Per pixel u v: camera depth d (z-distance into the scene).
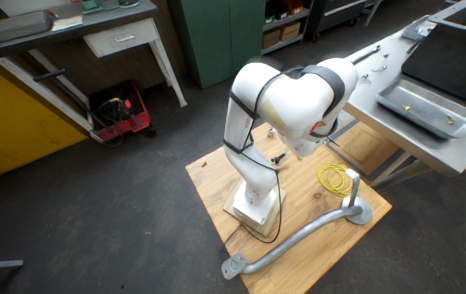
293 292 0.472
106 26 1.043
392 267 0.965
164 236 1.123
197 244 1.086
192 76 2.136
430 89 0.658
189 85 2.076
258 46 1.985
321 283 0.942
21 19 1.036
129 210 1.235
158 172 1.403
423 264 0.965
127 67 1.796
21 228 1.205
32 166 1.509
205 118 1.734
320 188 0.636
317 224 0.482
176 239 1.109
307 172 0.676
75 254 1.092
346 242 0.533
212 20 1.500
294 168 0.690
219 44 1.698
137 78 1.929
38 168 1.493
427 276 0.934
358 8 2.489
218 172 0.698
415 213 1.118
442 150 0.504
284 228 0.565
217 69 1.898
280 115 0.234
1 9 1.051
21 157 1.443
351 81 0.235
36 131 1.368
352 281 0.939
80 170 1.457
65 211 1.258
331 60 0.249
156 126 1.708
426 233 1.050
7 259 1.097
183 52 1.945
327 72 0.229
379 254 1.003
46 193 1.350
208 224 1.151
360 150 1.109
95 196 1.313
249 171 0.382
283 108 0.229
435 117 0.561
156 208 1.233
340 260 0.997
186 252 1.064
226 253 1.049
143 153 1.523
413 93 0.629
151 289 0.968
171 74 1.538
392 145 1.117
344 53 2.298
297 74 2.082
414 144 0.524
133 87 1.793
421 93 0.613
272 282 0.487
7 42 0.910
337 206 0.596
